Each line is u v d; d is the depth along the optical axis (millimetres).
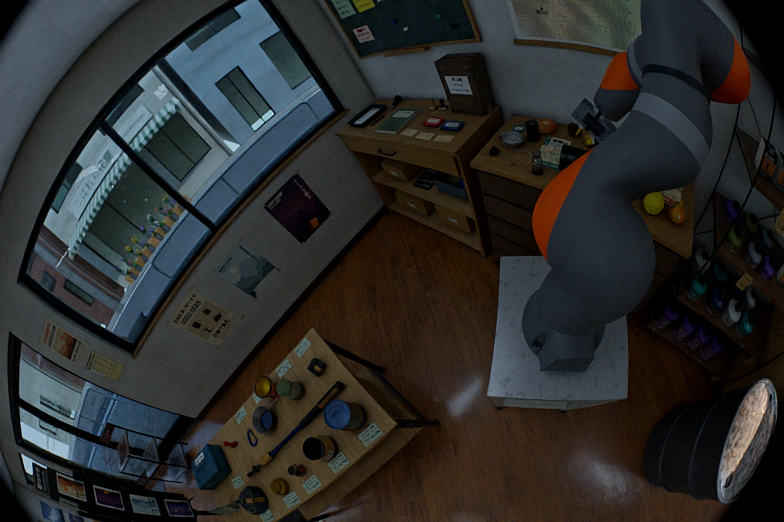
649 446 596
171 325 1546
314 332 1097
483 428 1166
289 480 751
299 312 2206
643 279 233
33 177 534
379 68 1493
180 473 1600
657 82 147
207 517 1318
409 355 1598
